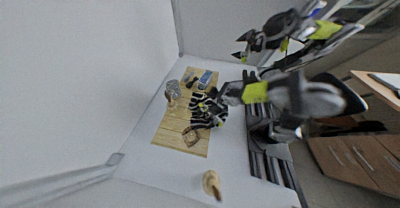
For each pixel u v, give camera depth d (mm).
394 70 1259
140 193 324
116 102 369
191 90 662
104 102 328
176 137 481
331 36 372
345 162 982
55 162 262
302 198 399
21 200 219
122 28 336
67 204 243
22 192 211
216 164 431
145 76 494
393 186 804
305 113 237
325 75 943
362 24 1255
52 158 256
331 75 908
